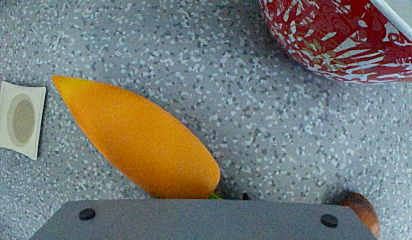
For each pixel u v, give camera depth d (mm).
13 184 190
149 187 114
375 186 98
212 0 82
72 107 104
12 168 182
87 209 80
